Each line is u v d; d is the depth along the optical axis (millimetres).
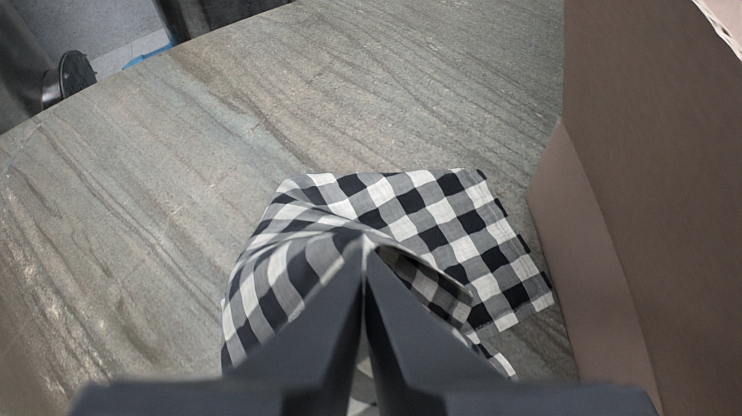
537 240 311
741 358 98
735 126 82
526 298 292
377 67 391
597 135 190
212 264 315
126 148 367
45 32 1253
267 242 249
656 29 104
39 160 369
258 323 189
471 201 322
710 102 90
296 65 397
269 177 345
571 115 223
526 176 335
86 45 1381
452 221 318
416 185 323
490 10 422
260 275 186
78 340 290
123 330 294
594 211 226
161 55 418
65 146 374
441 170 328
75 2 1227
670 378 157
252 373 72
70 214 340
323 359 77
